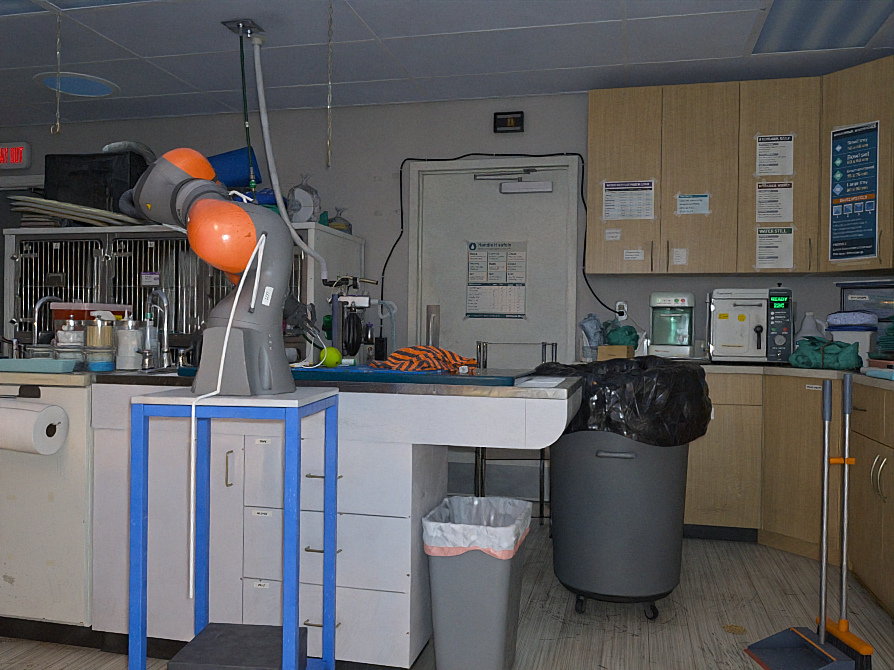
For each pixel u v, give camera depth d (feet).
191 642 5.960
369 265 16.376
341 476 7.421
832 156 13.099
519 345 15.882
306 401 5.499
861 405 10.499
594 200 14.208
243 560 7.722
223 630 6.207
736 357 13.117
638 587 9.134
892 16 11.458
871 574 9.945
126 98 16.115
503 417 7.041
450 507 8.353
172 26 12.279
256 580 7.667
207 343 5.505
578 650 8.449
